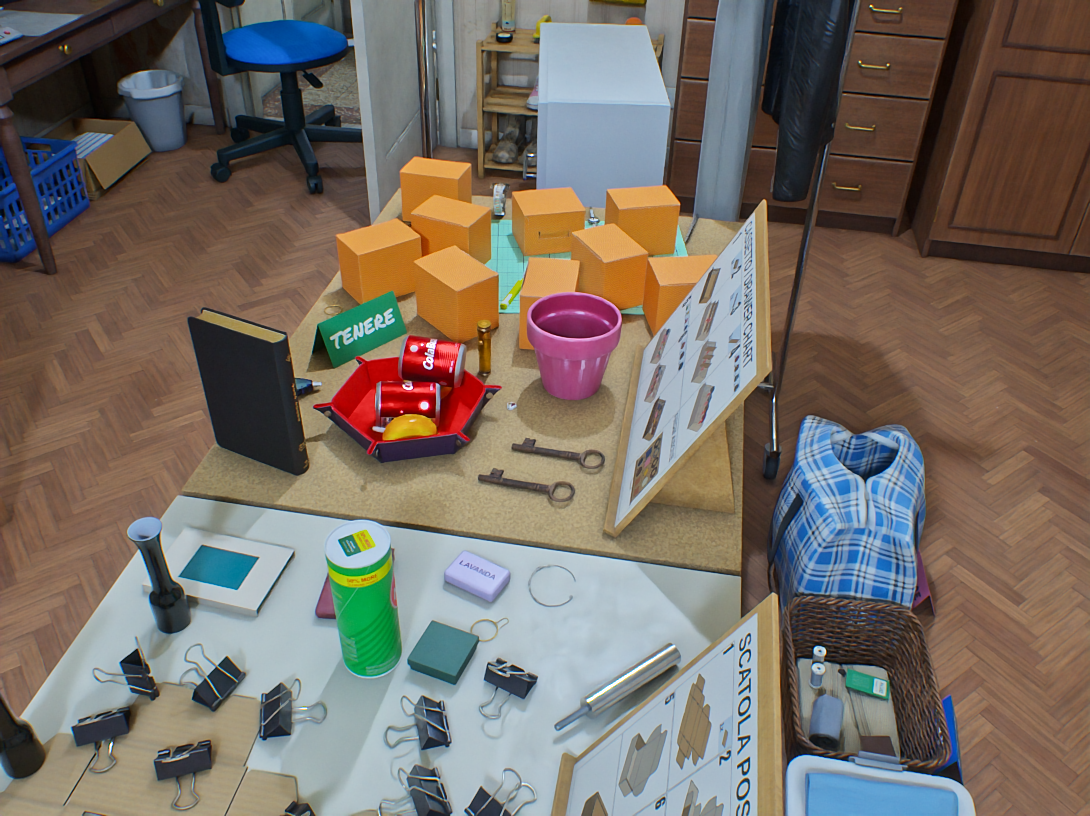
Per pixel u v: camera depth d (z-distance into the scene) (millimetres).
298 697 951
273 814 898
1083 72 2978
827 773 1490
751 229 1347
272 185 3797
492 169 3986
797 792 1484
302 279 3200
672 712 814
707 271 1446
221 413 1289
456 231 1688
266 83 4616
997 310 3178
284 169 3927
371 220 3441
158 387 2687
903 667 1874
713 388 1148
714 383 1154
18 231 3217
